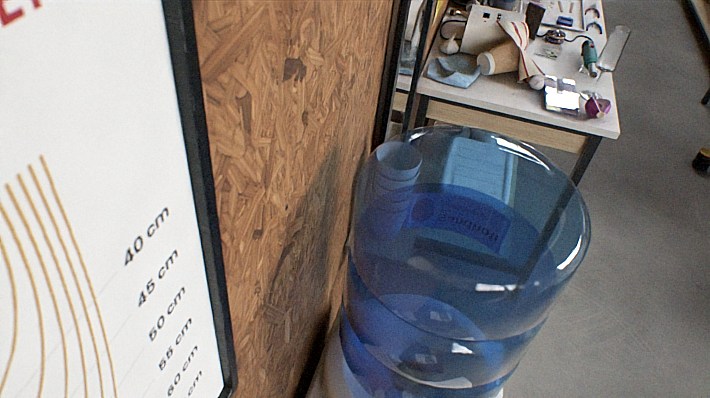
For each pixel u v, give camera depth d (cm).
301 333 82.5
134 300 27.8
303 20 43.6
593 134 159.8
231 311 45.4
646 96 351.6
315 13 46.2
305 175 58.2
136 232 26.2
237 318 47.7
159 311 31.0
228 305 40.4
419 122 174.8
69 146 19.9
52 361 22.4
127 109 22.8
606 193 274.8
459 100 162.4
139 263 27.3
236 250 42.5
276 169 47.2
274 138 44.4
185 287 33.8
